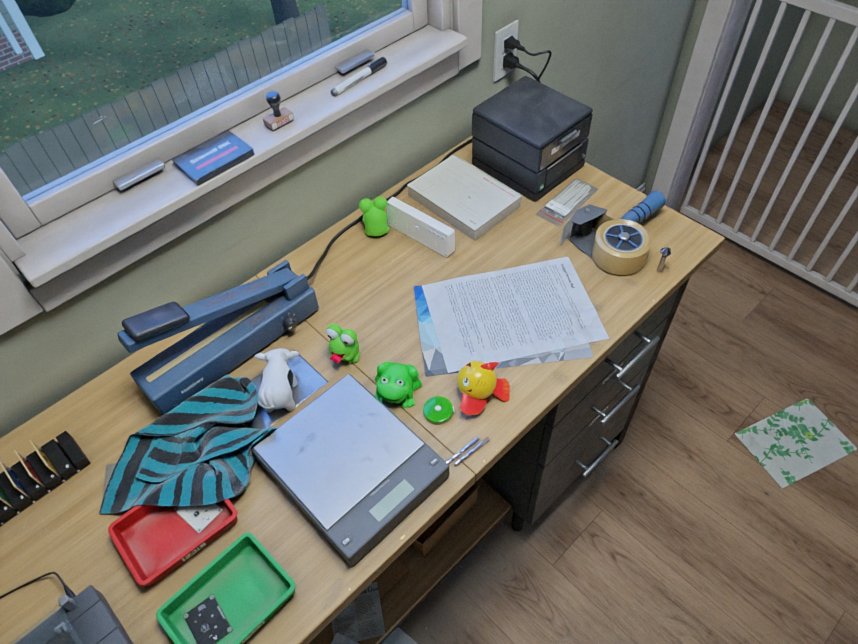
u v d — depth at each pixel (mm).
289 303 1160
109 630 858
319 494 956
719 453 1997
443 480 1000
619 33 1789
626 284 1240
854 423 2044
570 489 1943
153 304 1174
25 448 1072
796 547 1819
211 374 1109
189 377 1075
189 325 1040
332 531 926
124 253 1054
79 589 931
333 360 1115
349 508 941
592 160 2118
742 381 2150
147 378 1070
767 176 2758
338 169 1313
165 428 1067
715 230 2514
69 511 1002
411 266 1289
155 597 920
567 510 1904
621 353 1350
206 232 1167
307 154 1210
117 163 1020
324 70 1201
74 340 1100
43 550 967
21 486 1006
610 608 1738
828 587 1753
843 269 2430
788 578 1770
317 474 975
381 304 1232
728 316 2316
